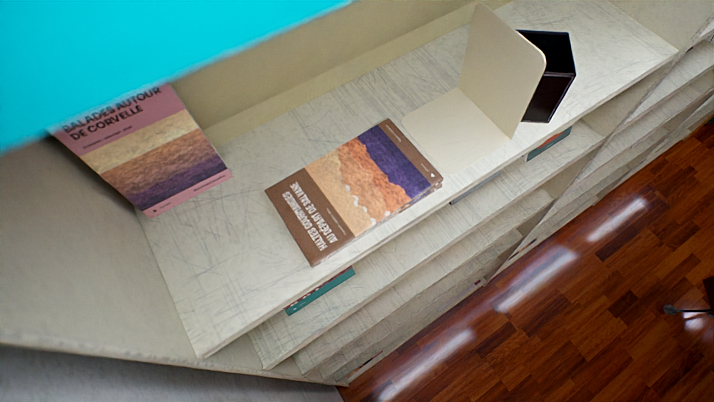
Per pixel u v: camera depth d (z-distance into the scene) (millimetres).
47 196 358
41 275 289
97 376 378
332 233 514
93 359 387
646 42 713
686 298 2222
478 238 1185
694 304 2206
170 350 411
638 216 2460
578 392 1996
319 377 1253
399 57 692
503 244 1532
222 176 562
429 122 623
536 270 2293
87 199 431
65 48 103
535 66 484
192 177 535
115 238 441
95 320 319
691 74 1051
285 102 614
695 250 2356
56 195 374
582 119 977
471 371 2039
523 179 896
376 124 623
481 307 2192
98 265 373
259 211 550
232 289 499
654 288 2247
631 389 2003
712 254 2345
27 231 303
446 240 825
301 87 610
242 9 123
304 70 587
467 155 594
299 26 523
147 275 465
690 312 2185
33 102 109
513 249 1679
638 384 2014
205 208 552
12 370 294
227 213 548
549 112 600
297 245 527
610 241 2380
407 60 689
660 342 2110
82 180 447
